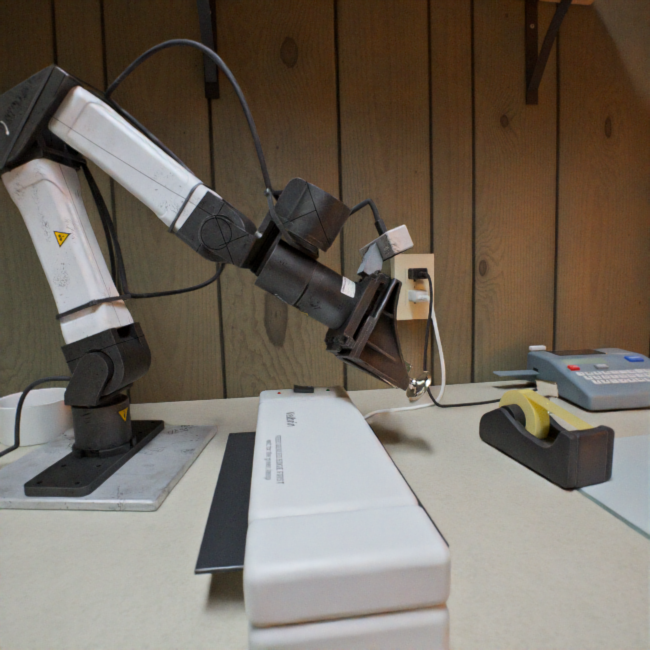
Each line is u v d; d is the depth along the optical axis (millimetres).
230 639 259
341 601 218
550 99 800
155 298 755
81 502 409
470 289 821
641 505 383
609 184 831
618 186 834
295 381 800
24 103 429
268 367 791
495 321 833
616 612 266
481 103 785
